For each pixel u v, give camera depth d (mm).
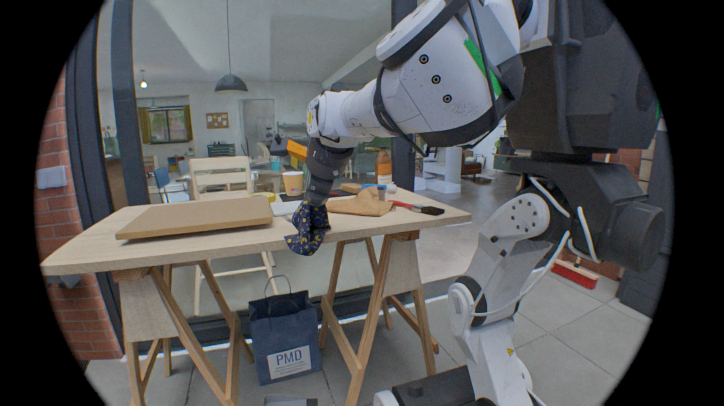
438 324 1538
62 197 1000
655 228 354
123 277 601
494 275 674
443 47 224
